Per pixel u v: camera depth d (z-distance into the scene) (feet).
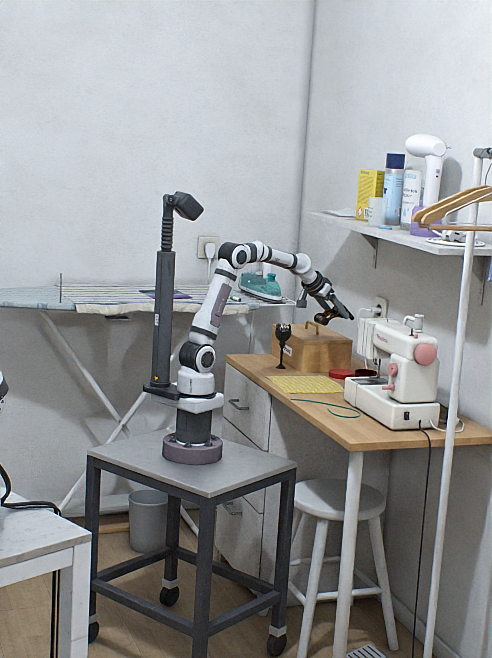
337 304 10.796
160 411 13.630
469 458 9.979
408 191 10.273
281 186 13.552
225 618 9.592
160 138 12.899
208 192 13.243
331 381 11.026
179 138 12.978
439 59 10.415
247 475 9.537
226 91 13.054
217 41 12.888
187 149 13.040
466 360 10.011
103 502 13.063
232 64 13.010
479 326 9.796
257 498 11.094
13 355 12.841
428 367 9.377
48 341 12.950
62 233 12.736
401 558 11.248
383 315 11.506
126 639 10.485
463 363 10.060
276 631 10.251
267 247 10.104
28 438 13.117
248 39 13.012
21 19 12.077
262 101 13.235
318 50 13.117
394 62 11.280
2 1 11.970
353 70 12.206
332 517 10.172
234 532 11.782
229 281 9.804
